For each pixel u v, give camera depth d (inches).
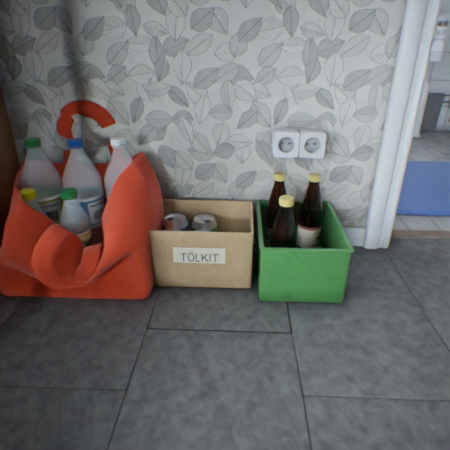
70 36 34.83
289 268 32.47
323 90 36.19
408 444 22.40
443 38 78.59
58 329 30.79
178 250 34.11
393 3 32.88
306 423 23.61
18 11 34.07
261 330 30.91
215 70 35.71
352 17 33.44
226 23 33.96
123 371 27.05
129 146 39.18
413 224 48.27
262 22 33.84
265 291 33.59
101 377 26.57
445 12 75.30
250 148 38.87
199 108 37.29
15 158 39.56
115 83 36.51
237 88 36.36
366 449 22.11
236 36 34.40
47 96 37.24
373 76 35.50
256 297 34.76
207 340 29.81
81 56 35.55
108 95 37.02
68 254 32.16
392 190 39.94
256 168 39.78
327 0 32.94
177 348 29.03
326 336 30.29
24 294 34.47
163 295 34.90
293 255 31.90
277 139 36.72
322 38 34.25
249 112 37.30
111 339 29.84
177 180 40.64
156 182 37.56
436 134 92.24
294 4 33.15
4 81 36.75
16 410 24.19
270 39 34.42
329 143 38.39
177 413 24.12
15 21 34.43
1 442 22.31
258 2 33.17
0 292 35.14
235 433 22.96
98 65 35.85
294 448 22.16
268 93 36.47
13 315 32.27
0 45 35.35
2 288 34.13
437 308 33.55
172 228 36.46
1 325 31.14
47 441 22.39
